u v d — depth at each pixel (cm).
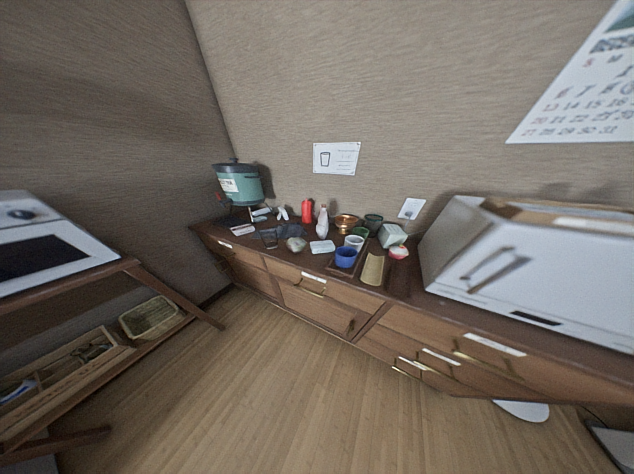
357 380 71.6
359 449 54.3
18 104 35.4
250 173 67.1
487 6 29.8
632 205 36.9
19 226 29.5
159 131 56.3
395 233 55.0
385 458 52.8
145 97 50.8
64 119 40.6
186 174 68.2
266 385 69.1
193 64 57.7
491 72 34.0
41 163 40.1
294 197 84.6
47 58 36.3
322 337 88.8
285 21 43.3
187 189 70.6
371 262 49.6
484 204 31.8
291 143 65.5
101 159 47.8
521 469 51.6
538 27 28.9
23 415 39.0
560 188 40.2
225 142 77.5
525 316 30.7
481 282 26.1
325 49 43.3
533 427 60.1
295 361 77.7
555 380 31.6
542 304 27.7
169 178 63.6
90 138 44.9
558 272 23.5
